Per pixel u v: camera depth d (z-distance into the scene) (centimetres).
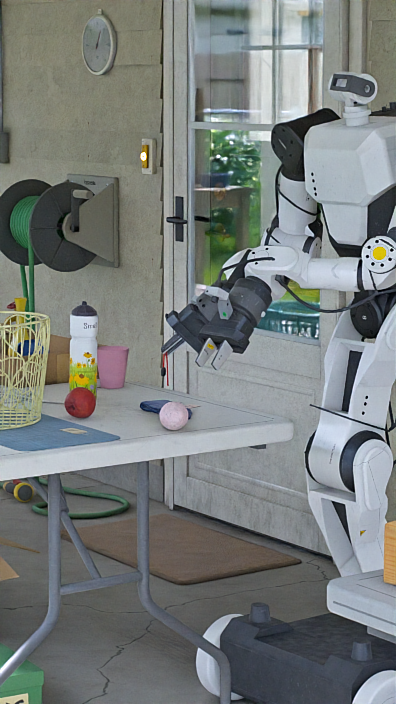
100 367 425.6
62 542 580.5
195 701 431.3
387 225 396.1
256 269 385.7
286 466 571.4
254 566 547.4
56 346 461.8
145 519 389.4
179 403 374.0
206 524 604.4
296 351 560.7
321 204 407.6
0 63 699.7
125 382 435.3
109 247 642.1
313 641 414.6
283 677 406.4
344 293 542.5
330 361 411.4
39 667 456.3
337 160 396.2
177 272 610.4
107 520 609.7
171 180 608.4
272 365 571.3
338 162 396.2
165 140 613.3
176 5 597.9
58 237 632.5
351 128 396.1
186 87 597.3
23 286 667.9
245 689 417.9
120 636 481.9
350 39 530.5
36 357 392.3
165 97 611.1
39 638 377.6
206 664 425.1
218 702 430.7
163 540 576.9
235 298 383.6
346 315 414.8
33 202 642.2
